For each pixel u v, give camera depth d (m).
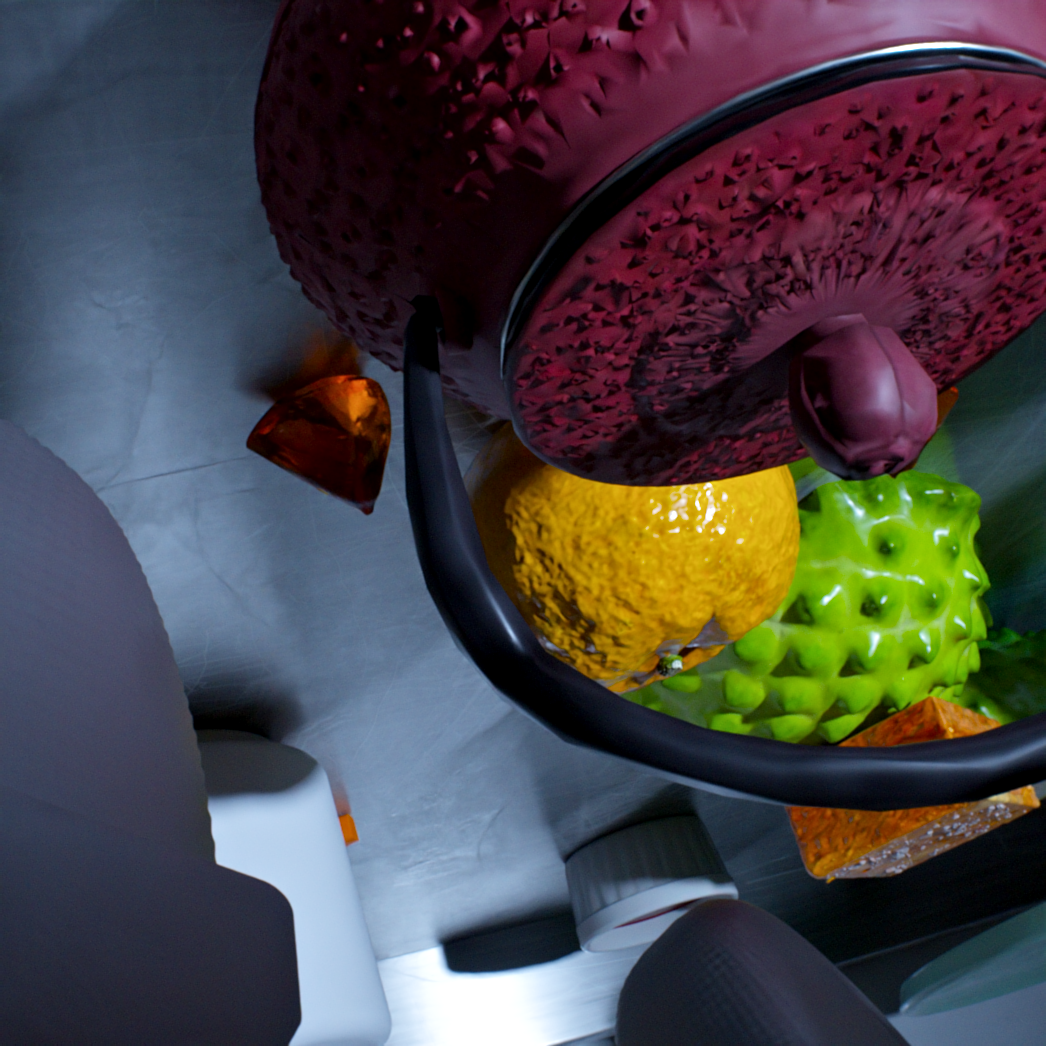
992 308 0.187
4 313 0.231
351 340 0.265
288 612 0.352
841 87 0.144
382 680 0.406
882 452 0.166
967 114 0.151
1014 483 0.421
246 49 0.199
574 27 0.147
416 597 0.366
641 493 0.268
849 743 0.400
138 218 0.222
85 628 0.052
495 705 0.449
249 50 0.200
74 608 0.053
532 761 0.508
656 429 0.188
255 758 0.388
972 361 0.200
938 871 0.800
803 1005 0.122
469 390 0.194
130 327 0.243
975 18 0.151
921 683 0.399
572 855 0.636
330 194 0.170
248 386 0.268
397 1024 0.692
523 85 0.151
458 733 0.461
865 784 0.149
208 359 0.257
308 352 0.264
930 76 0.145
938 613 0.389
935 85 0.146
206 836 0.050
